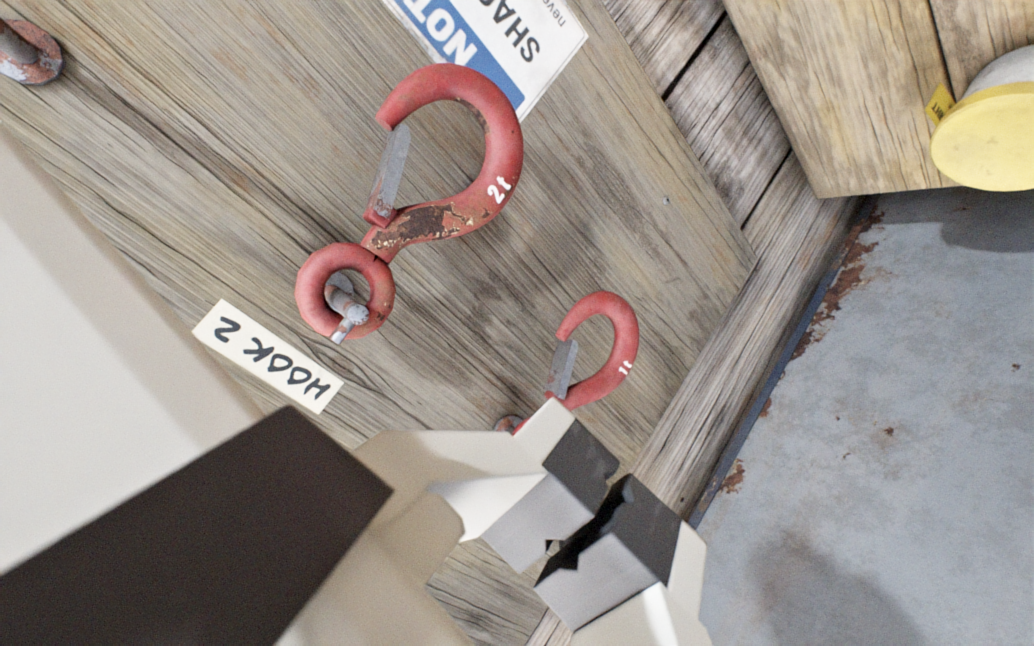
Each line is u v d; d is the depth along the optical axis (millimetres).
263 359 304
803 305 668
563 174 401
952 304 530
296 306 311
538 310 405
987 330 493
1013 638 360
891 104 472
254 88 285
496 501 65
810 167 582
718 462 614
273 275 302
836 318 608
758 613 471
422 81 287
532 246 395
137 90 258
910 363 521
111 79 253
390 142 287
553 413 75
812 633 436
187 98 270
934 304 542
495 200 317
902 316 557
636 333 397
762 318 624
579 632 70
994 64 393
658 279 472
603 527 68
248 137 286
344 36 306
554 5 377
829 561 460
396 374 350
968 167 411
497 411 397
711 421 597
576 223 414
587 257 425
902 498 454
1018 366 458
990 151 392
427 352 360
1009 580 379
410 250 344
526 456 65
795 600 459
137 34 256
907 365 522
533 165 386
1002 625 367
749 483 553
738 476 566
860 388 538
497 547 73
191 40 267
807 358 601
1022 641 356
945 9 391
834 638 424
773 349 645
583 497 66
